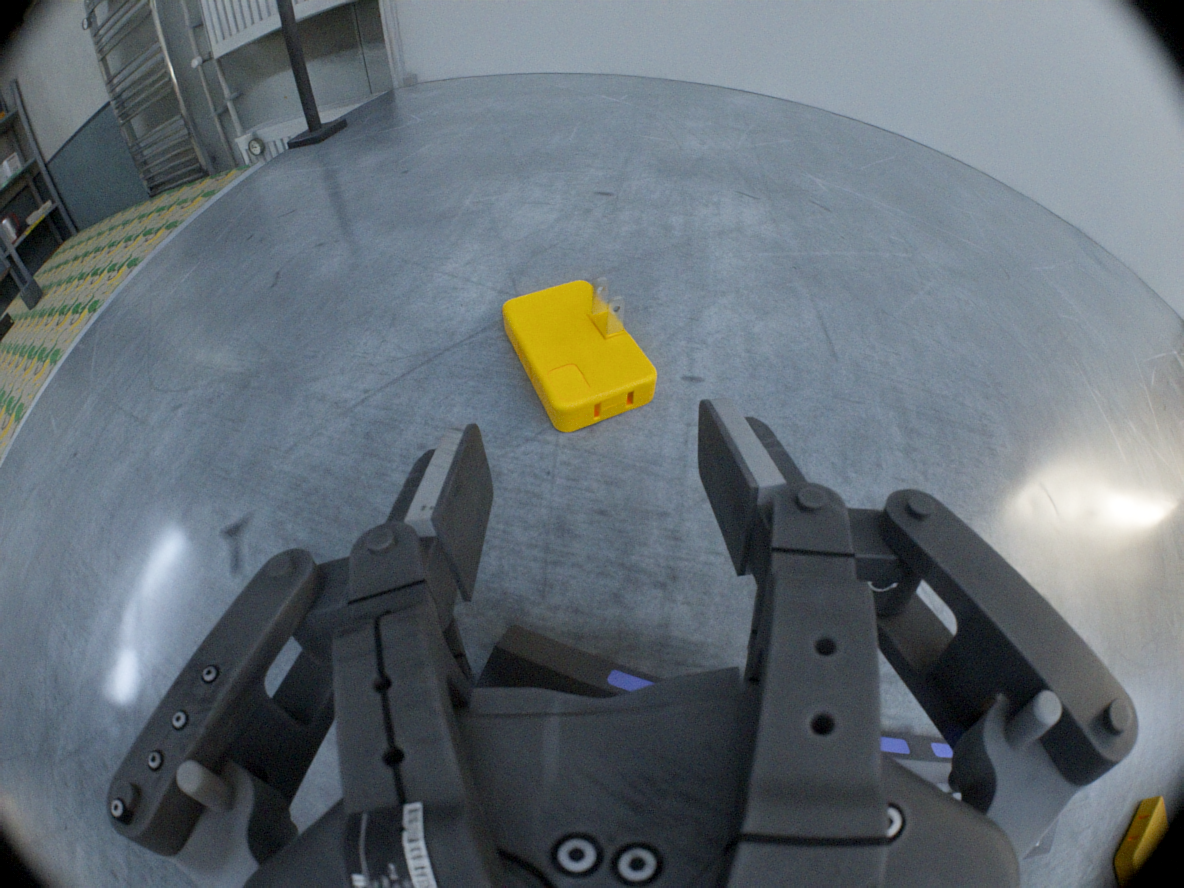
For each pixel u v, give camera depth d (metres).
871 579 0.062
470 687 0.064
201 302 0.228
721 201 0.267
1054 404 0.170
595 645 0.120
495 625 0.123
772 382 0.175
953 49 0.317
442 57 0.536
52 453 0.158
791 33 0.407
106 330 0.229
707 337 0.189
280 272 0.236
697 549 0.136
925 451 0.155
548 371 0.159
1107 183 0.306
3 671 0.072
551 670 0.094
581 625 0.124
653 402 0.169
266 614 0.055
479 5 0.457
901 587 0.061
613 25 0.464
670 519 0.142
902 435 0.159
